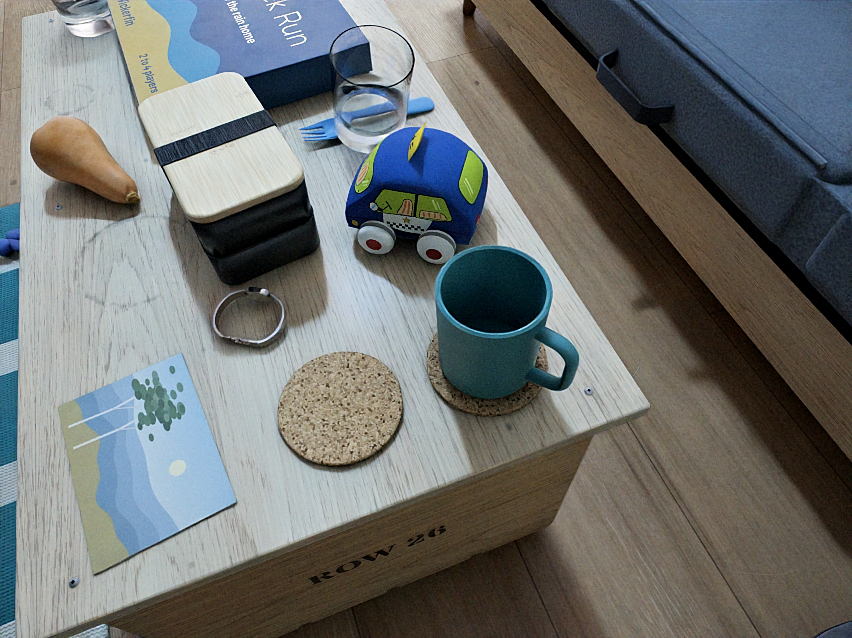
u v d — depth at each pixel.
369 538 0.557
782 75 0.677
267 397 0.497
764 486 0.842
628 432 0.895
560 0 0.956
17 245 1.110
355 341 0.525
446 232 0.549
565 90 1.127
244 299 0.555
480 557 0.803
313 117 0.701
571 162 1.228
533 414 0.479
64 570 0.426
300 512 0.442
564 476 0.631
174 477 0.459
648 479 0.854
